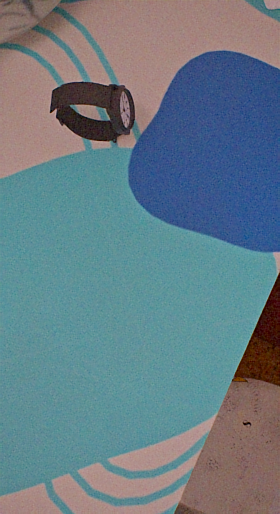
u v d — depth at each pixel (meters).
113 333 0.595
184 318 0.597
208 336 0.593
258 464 0.968
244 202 0.621
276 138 0.635
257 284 0.603
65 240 0.615
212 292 0.602
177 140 0.636
